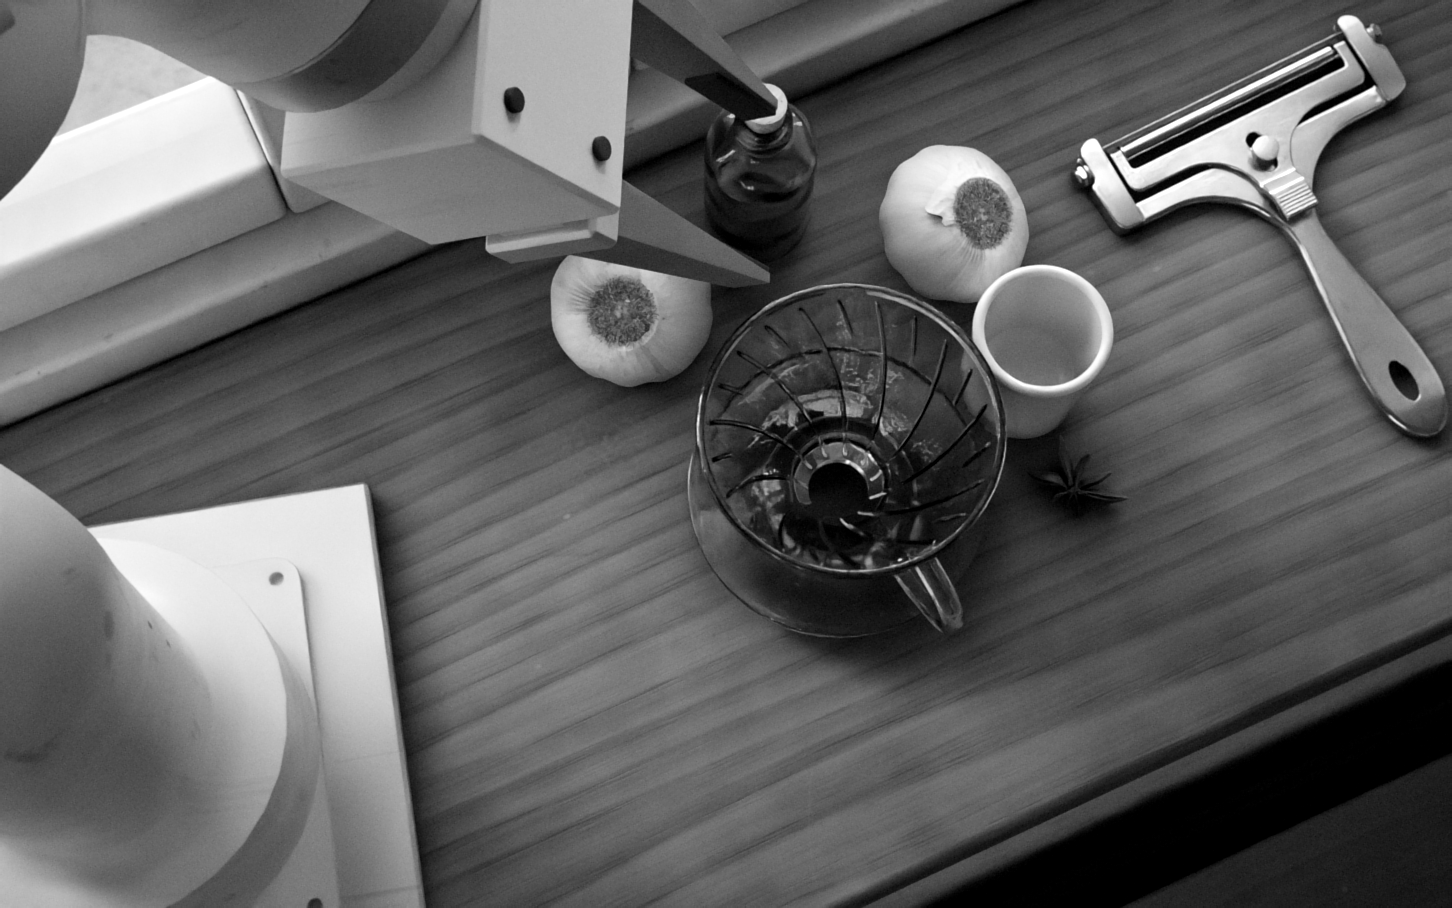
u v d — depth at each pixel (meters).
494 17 0.554
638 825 0.842
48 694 0.585
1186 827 1.757
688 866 0.838
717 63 0.676
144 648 0.663
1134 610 0.868
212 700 0.757
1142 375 0.893
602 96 0.589
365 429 0.881
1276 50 0.932
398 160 0.561
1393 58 0.932
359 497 0.862
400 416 0.883
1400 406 0.885
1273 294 0.903
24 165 0.437
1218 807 1.760
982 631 0.864
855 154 0.917
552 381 0.888
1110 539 0.875
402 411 0.884
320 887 0.818
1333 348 0.898
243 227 0.865
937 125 0.921
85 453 0.877
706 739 0.851
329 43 0.522
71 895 0.747
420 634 0.860
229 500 0.873
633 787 0.846
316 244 0.873
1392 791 1.376
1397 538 0.877
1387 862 1.365
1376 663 0.868
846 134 0.919
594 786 0.846
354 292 0.897
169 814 0.747
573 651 0.859
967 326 0.897
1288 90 0.927
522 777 0.846
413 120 0.556
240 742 0.761
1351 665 0.864
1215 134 0.912
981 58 0.929
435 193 0.583
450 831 0.840
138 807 0.717
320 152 0.570
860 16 0.903
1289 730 1.406
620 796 0.845
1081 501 0.874
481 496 0.875
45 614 0.578
